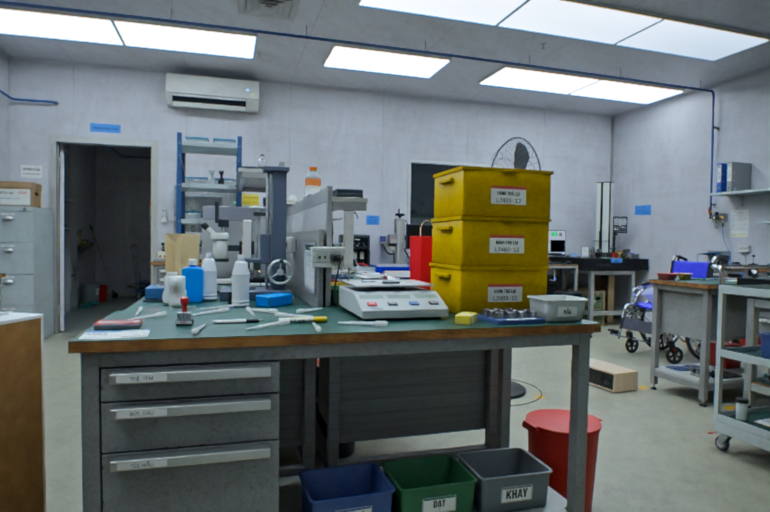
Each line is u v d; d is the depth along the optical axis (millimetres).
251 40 4792
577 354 1614
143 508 1262
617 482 2280
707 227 5996
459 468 1695
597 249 6936
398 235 6304
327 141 6326
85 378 1215
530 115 7109
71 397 3361
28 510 1399
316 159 6295
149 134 5756
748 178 5464
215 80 5709
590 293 6655
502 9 4071
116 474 1243
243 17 4371
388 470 1646
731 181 5397
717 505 2074
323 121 6304
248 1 4026
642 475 2351
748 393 3268
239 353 1315
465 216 1703
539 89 6176
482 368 2183
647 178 6874
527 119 7098
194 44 4902
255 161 6092
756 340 3255
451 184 1795
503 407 2056
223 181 3912
